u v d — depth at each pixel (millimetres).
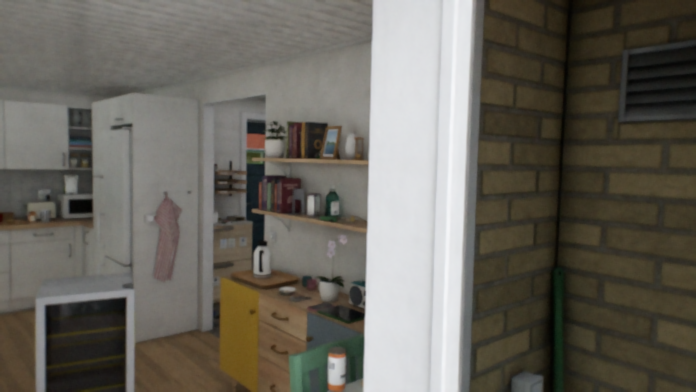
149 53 3552
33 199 5706
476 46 1062
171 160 4505
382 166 1270
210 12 2501
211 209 4681
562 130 1351
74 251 5481
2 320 4965
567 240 1325
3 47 3508
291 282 3332
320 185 3299
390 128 1246
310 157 3122
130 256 4364
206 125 4598
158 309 4516
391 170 1247
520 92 1186
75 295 2805
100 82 5067
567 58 1342
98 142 5053
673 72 1134
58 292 2844
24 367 3895
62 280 3110
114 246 4512
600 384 1278
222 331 3502
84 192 6035
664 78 1156
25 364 3949
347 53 3063
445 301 1121
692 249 1120
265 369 3083
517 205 1211
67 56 3755
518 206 1214
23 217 5657
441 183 1115
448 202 1106
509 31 1139
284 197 3304
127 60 3840
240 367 3319
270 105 3730
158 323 4525
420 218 1179
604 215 1254
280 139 3516
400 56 1215
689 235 1125
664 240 1159
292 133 3230
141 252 4386
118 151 4361
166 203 4463
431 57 1143
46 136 5447
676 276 1143
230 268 5609
